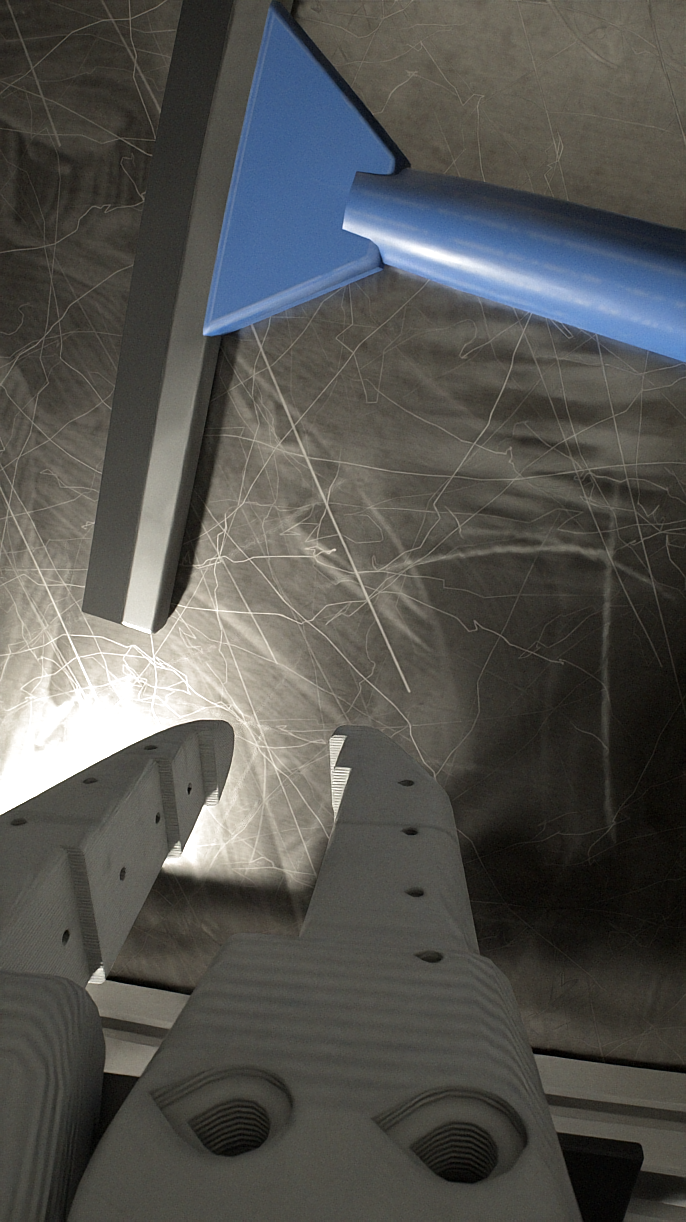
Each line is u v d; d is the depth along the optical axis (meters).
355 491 0.222
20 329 0.222
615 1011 0.268
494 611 0.228
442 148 0.191
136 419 0.219
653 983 0.262
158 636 0.247
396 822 0.082
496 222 0.177
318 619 0.237
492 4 0.179
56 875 0.077
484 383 0.208
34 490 0.237
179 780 0.100
